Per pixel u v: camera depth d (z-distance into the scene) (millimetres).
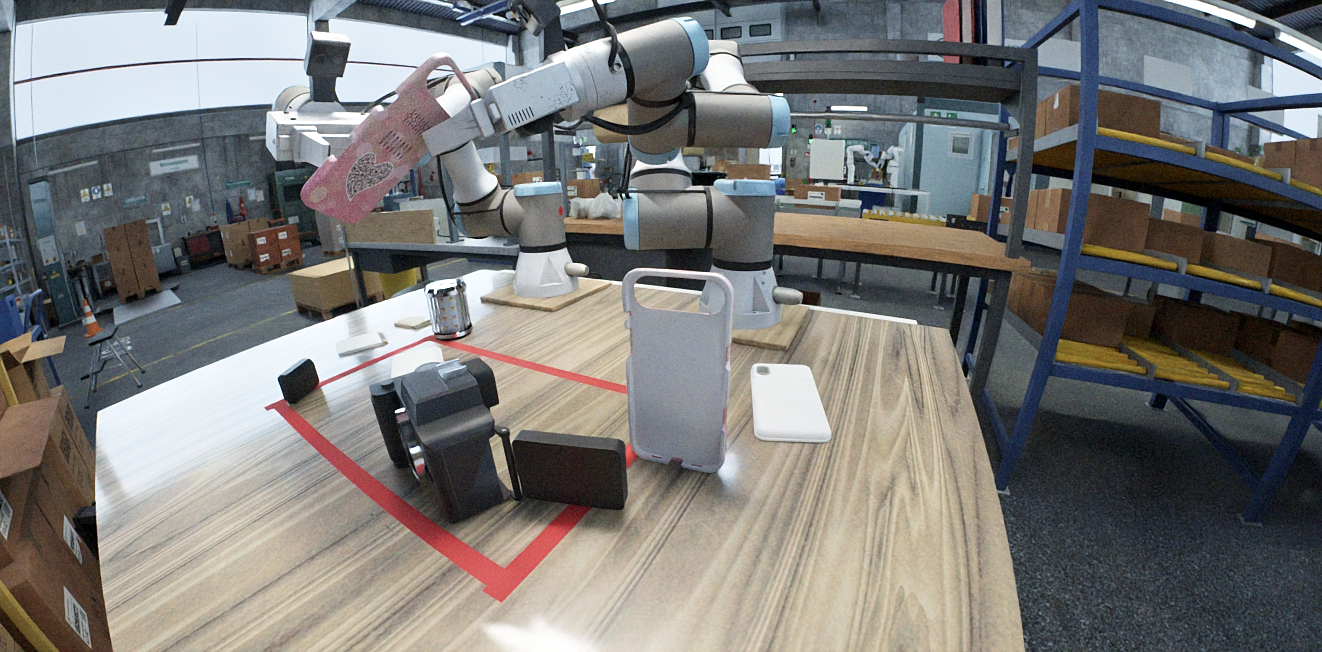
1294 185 545
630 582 246
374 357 573
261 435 376
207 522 251
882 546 257
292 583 219
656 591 240
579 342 612
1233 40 529
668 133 454
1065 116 1120
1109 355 1186
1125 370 1064
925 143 6892
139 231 4782
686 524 292
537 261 787
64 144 4562
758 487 325
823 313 705
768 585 239
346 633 194
